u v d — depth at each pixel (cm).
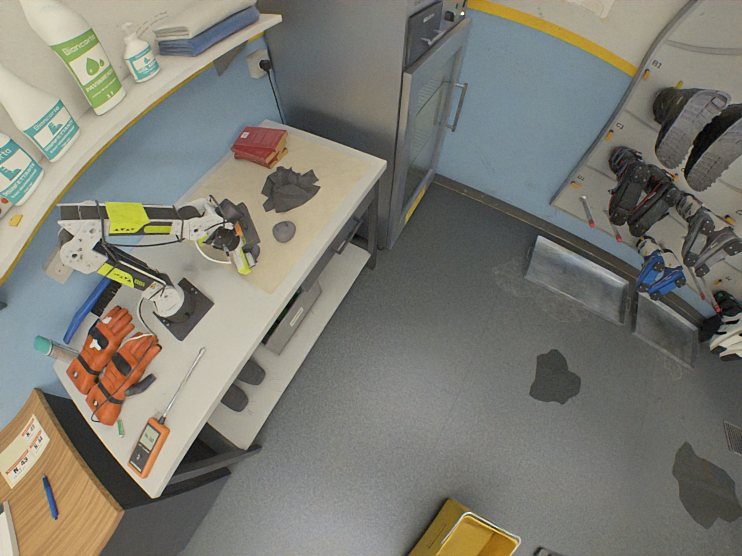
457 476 128.0
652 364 146.7
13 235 35.7
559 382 146.7
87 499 47.6
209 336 73.9
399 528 117.5
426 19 73.0
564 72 107.9
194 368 70.0
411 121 98.7
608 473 120.3
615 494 113.1
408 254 185.3
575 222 172.1
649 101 86.1
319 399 146.4
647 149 103.9
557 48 100.7
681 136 63.1
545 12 89.9
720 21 57.3
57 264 59.9
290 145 107.2
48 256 58.6
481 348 157.3
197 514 100.5
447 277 177.6
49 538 43.4
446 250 186.4
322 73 93.5
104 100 47.4
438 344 158.9
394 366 153.9
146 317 76.2
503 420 139.4
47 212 54.4
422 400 145.6
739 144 53.7
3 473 48.8
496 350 156.5
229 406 122.3
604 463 123.5
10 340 50.6
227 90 92.3
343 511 121.6
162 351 71.8
